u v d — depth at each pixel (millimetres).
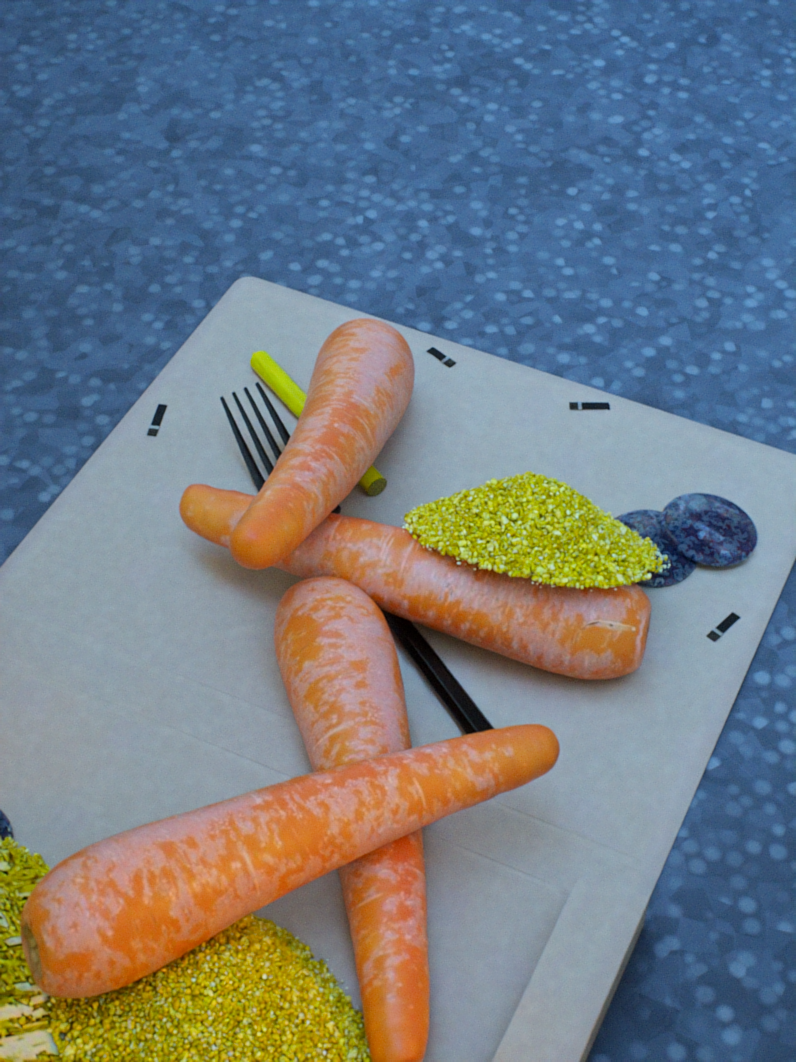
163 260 790
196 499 645
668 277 788
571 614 610
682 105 876
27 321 762
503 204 821
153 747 615
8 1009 509
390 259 793
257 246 798
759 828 599
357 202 820
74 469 704
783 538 684
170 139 850
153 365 745
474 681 637
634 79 890
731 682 638
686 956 566
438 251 798
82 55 895
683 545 670
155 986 517
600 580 602
